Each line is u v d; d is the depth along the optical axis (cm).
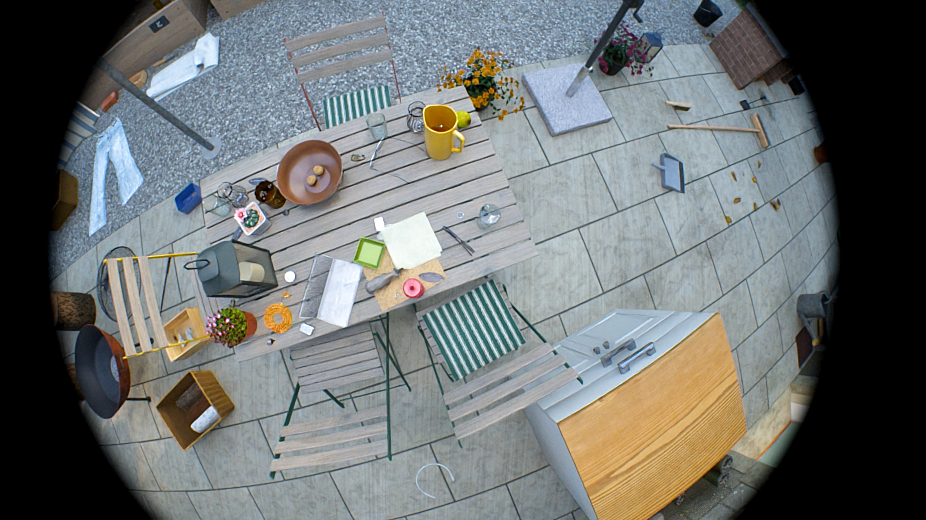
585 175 184.4
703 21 211.1
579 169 184.9
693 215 183.1
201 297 123.3
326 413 159.1
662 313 127.0
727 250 180.2
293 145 105.5
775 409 161.3
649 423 88.3
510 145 185.9
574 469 90.8
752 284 177.1
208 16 202.7
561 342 164.9
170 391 138.4
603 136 189.4
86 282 163.3
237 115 185.6
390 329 167.5
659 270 176.6
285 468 80.3
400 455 156.6
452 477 154.0
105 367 133.7
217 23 200.7
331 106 136.5
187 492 143.9
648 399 89.6
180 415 148.5
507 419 161.3
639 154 188.3
